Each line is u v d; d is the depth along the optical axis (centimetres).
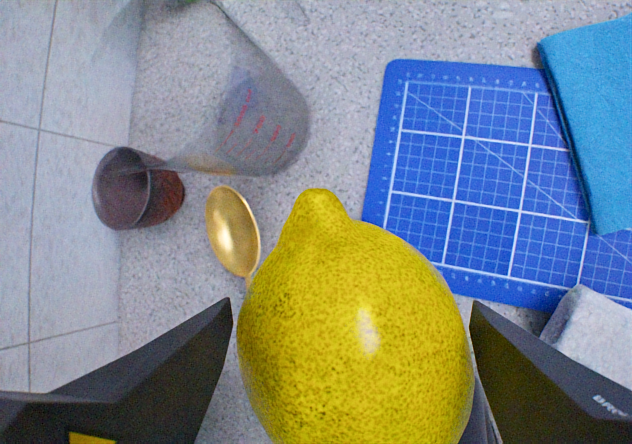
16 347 33.4
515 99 29.0
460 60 30.8
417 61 31.7
